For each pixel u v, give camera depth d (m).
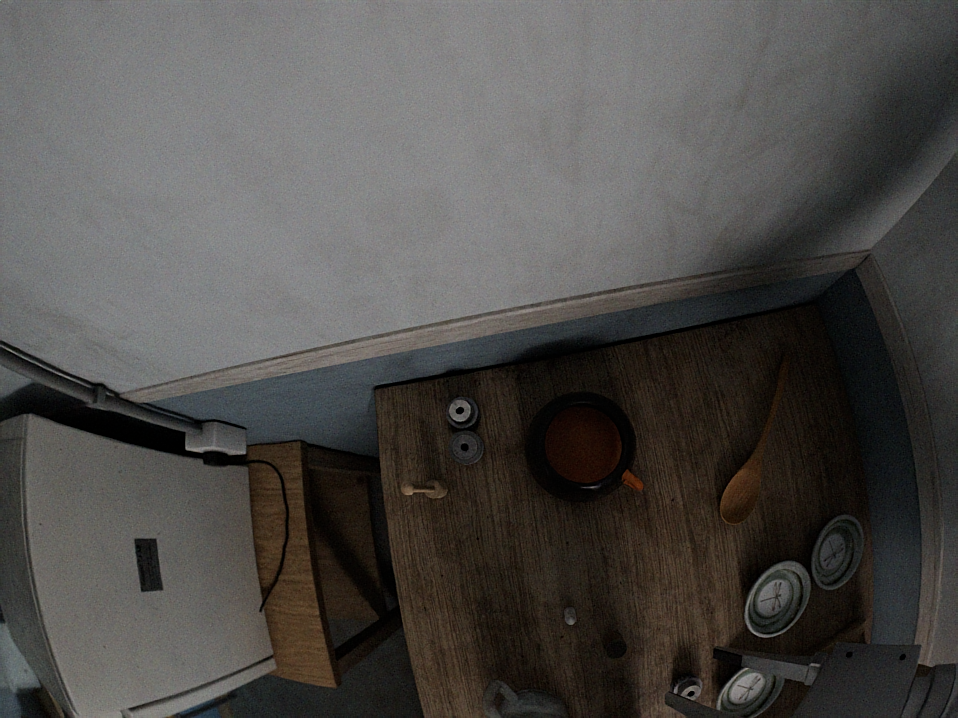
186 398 0.417
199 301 0.231
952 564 0.142
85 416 0.434
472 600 0.365
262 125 0.127
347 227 0.201
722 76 0.130
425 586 0.375
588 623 0.340
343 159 0.157
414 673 0.335
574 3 0.102
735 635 0.302
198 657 0.376
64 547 0.229
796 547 0.326
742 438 0.386
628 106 0.150
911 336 0.253
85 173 0.102
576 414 0.413
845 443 0.355
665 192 0.210
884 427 0.304
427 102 0.138
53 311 0.176
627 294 0.322
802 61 0.112
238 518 0.639
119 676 0.201
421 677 0.333
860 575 0.284
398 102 0.135
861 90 0.117
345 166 0.161
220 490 0.613
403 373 0.443
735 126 0.159
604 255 0.270
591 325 0.393
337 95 0.125
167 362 0.309
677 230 0.249
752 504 0.348
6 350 0.174
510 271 0.274
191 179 0.138
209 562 0.514
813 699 0.114
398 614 0.971
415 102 0.137
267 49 0.096
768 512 0.349
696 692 0.264
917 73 0.087
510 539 0.385
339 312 0.288
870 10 0.068
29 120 0.056
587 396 0.370
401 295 0.281
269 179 0.155
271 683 1.002
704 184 0.204
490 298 0.307
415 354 0.394
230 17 0.078
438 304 0.303
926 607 0.156
